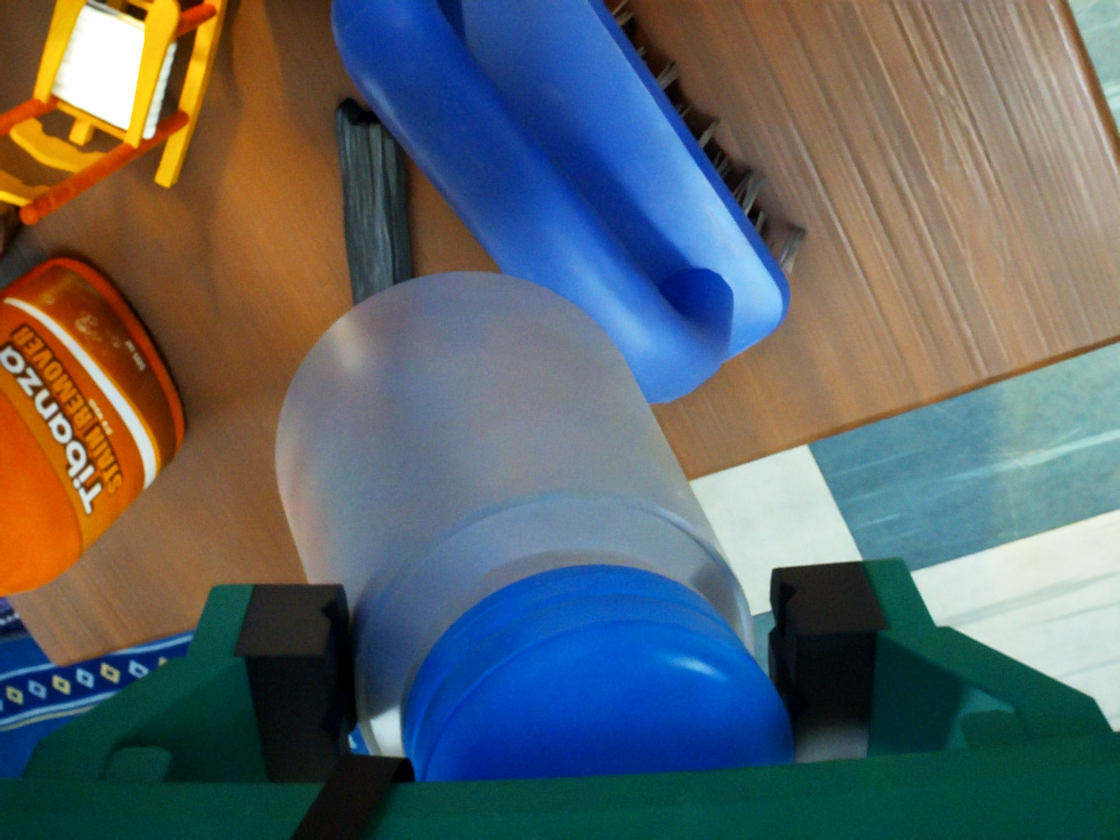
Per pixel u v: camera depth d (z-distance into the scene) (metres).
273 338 0.441
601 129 0.352
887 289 0.395
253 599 0.144
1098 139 0.365
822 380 0.412
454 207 0.318
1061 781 0.103
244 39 0.397
